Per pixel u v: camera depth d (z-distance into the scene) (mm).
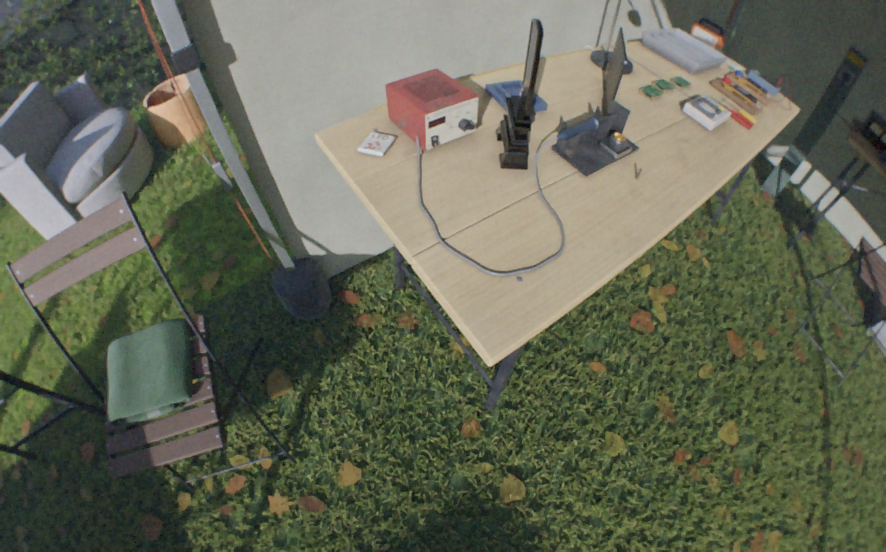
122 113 1636
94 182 1474
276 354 1297
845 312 1204
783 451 980
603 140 700
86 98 1617
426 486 1056
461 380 1238
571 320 1317
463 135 728
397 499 1036
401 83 693
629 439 1073
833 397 1051
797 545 752
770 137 810
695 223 1592
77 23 1613
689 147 741
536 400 1191
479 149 714
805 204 1697
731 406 1112
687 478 998
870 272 890
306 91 813
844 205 1447
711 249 1506
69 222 1454
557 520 952
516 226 607
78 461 1013
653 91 855
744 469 954
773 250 1501
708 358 1225
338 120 932
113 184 1589
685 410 1128
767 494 893
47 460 999
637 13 1178
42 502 878
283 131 859
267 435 1140
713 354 1209
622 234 596
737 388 1147
